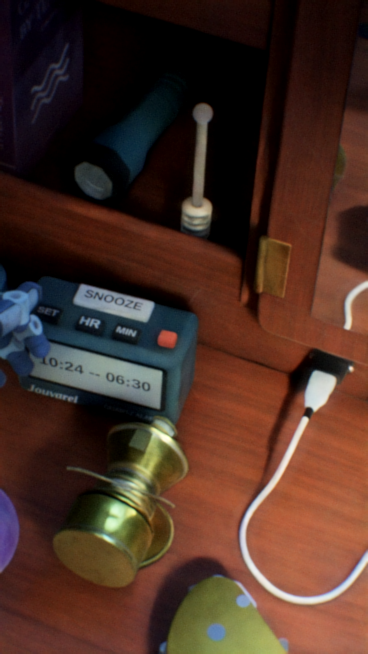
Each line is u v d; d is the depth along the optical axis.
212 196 1.067
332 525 0.943
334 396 1.014
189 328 0.957
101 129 1.056
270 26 0.841
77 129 1.107
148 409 0.972
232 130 1.116
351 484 0.965
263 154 0.898
